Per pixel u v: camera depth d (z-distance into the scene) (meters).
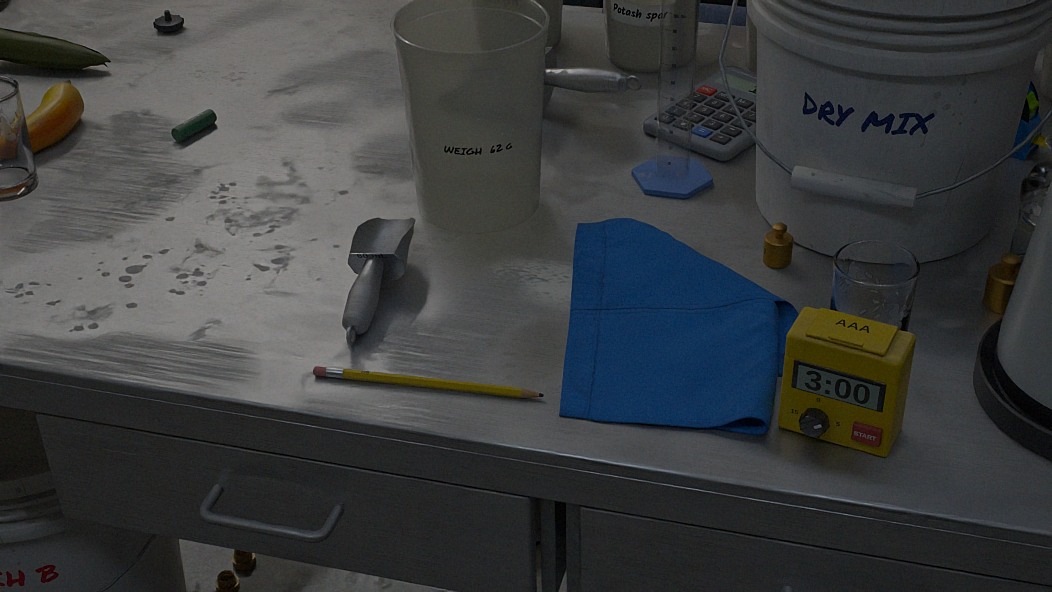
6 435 1.513
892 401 0.957
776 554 0.998
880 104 1.096
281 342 1.114
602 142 1.371
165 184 1.322
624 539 1.029
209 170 1.342
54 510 1.501
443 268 1.195
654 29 1.462
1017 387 0.997
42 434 1.136
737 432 1.013
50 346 1.116
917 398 1.040
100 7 1.668
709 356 1.075
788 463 0.985
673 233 1.233
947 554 0.955
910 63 1.062
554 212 1.266
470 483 1.037
